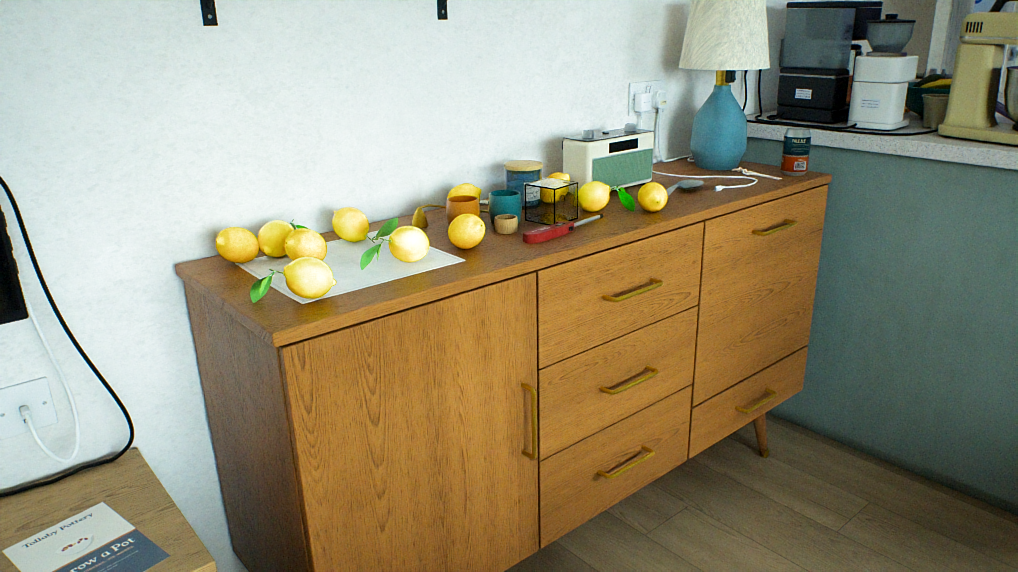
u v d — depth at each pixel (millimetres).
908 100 2161
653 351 1575
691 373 1694
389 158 1540
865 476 2045
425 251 1249
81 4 1120
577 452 1491
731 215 1639
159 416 1359
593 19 1814
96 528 1111
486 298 1227
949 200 1817
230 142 1320
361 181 1511
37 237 1160
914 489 1983
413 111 1549
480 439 1301
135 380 1315
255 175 1365
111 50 1162
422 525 1261
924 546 1769
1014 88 1702
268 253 1283
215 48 1263
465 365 1234
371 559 1206
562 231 1402
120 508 1159
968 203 1785
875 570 1698
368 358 1103
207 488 1457
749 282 1761
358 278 1195
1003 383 1819
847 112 2139
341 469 1122
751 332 1827
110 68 1167
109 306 1256
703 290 1641
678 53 2052
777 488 2005
